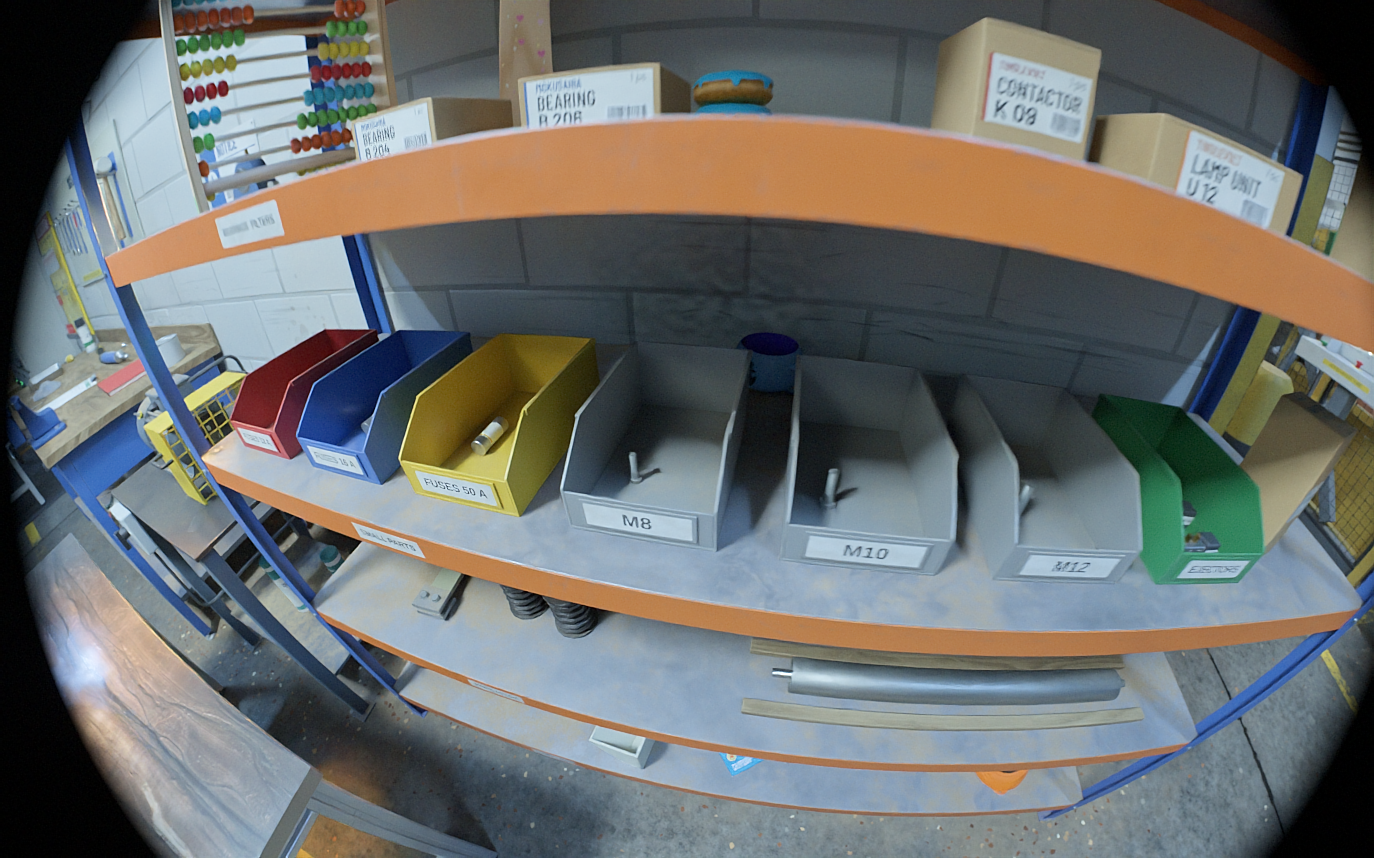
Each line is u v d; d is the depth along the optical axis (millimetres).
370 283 828
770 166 181
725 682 678
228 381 732
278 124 313
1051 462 509
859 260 663
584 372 570
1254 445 338
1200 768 739
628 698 650
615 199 201
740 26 504
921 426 481
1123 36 380
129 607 437
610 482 490
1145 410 480
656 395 616
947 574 387
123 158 713
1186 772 747
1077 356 664
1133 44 381
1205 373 609
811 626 364
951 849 761
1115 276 575
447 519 438
